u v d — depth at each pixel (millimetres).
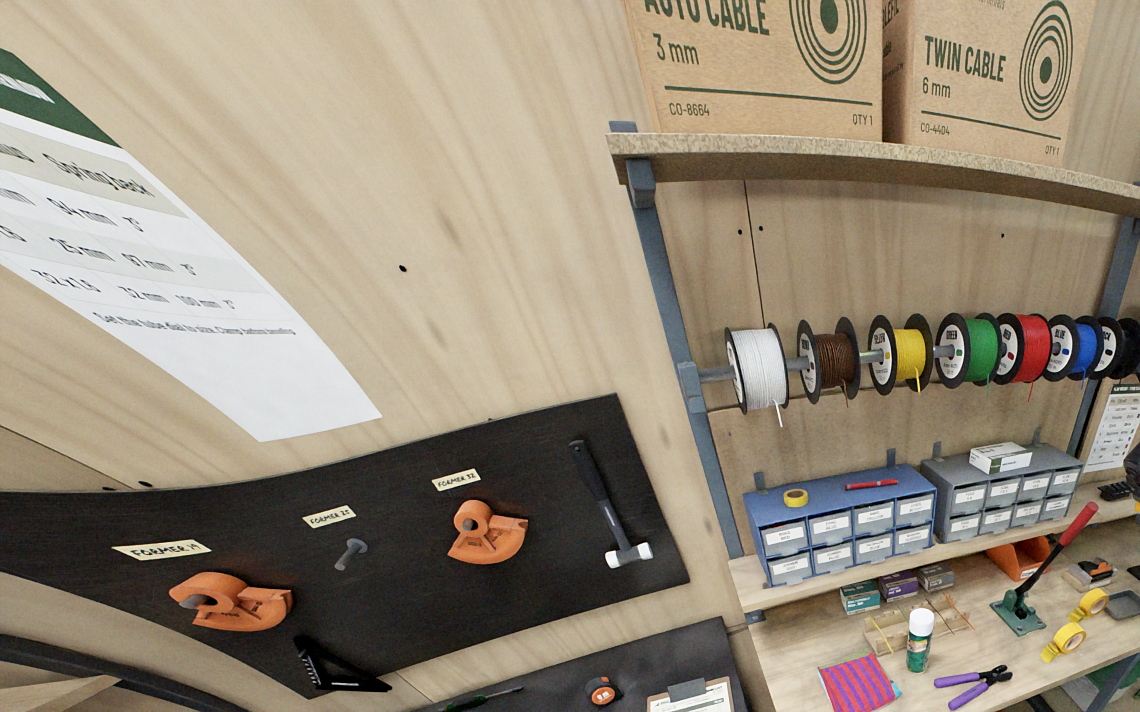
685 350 726
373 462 643
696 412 681
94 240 436
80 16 384
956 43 412
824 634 1207
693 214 618
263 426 555
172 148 416
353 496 661
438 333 581
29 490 526
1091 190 577
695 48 353
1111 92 674
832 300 808
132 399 502
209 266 457
